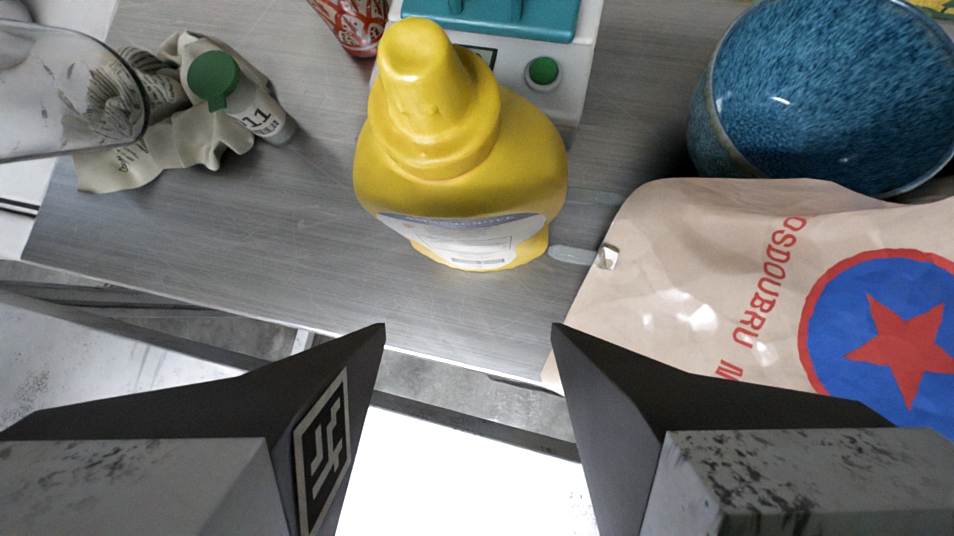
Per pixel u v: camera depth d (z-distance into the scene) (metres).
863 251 0.243
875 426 0.051
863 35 0.208
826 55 0.225
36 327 0.329
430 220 0.139
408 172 0.111
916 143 0.195
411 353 0.264
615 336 0.250
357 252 0.279
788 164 0.249
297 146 0.297
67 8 0.407
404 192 0.119
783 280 0.242
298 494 0.051
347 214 0.284
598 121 0.276
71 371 0.320
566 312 0.257
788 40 0.225
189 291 0.287
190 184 0.301
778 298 0.240
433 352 0.262
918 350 0.232
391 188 0.122
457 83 0.090
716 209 0.240
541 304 0.260
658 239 0.250
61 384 0.319
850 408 0.054
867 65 0.215
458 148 0.099
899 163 0.198
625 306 0.250
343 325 0.271
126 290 0.568
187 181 0.302
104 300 0.520
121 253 0.297
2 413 0.320
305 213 0.287
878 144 0.215
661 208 0.247
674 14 0.283
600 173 0.270
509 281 0.264
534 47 0.235
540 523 0.267
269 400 0.054
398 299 0.270
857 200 0.155
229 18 0.322
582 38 0.234
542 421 1.094
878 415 0.053
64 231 0.306
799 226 0.247
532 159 0.124
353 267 0.277
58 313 0.354
